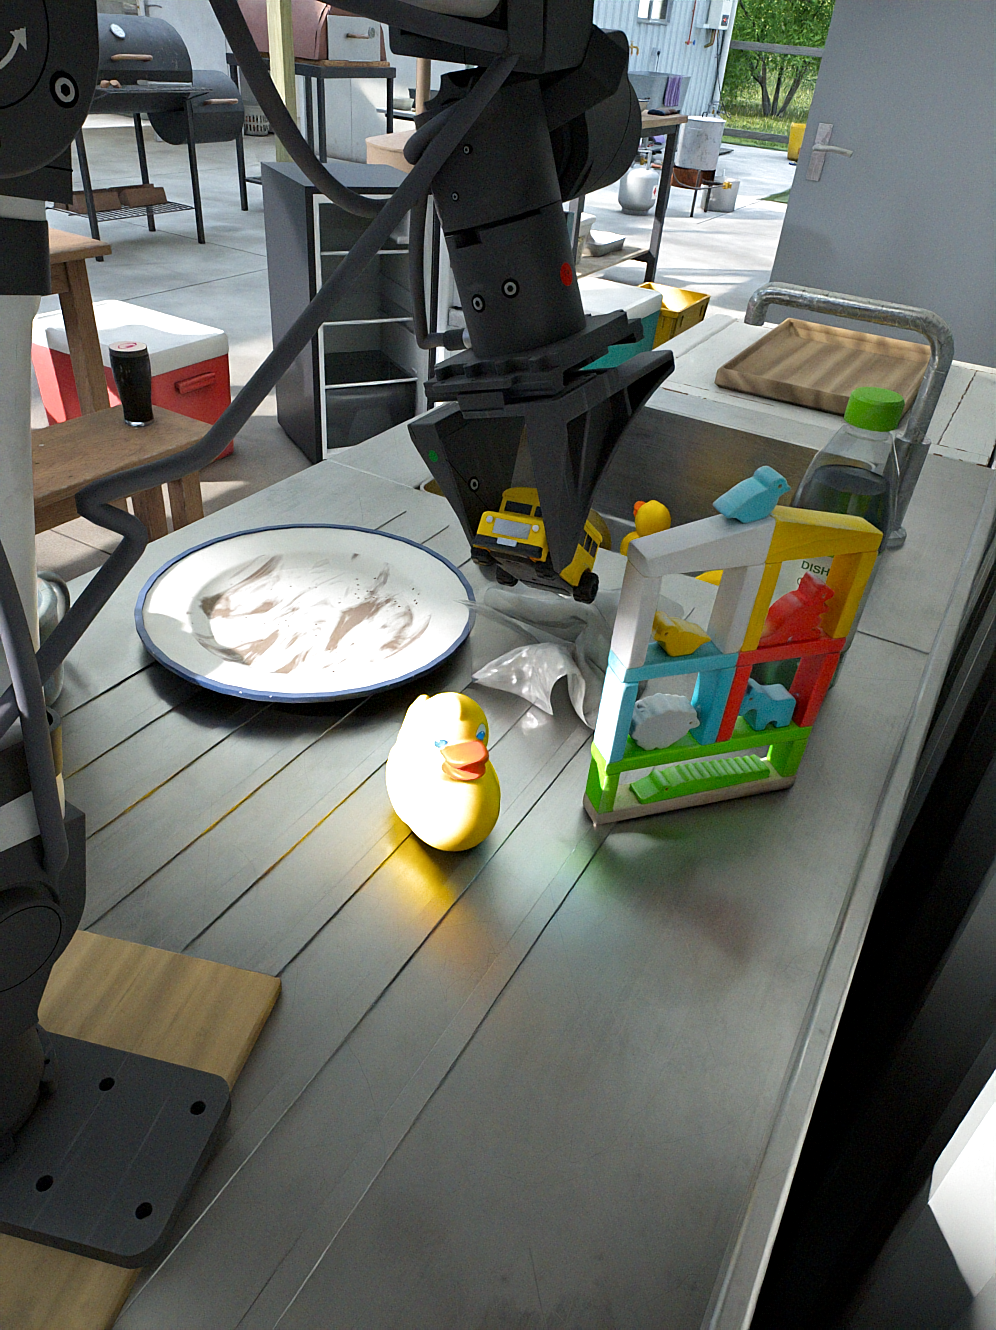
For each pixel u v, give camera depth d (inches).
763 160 460.83
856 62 108.24
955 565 34.90
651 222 296.21
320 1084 16.33
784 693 22.04
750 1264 12.71
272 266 119.78
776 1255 42.84
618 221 293.14
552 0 14.24
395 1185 15.06
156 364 108.16
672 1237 14.77
